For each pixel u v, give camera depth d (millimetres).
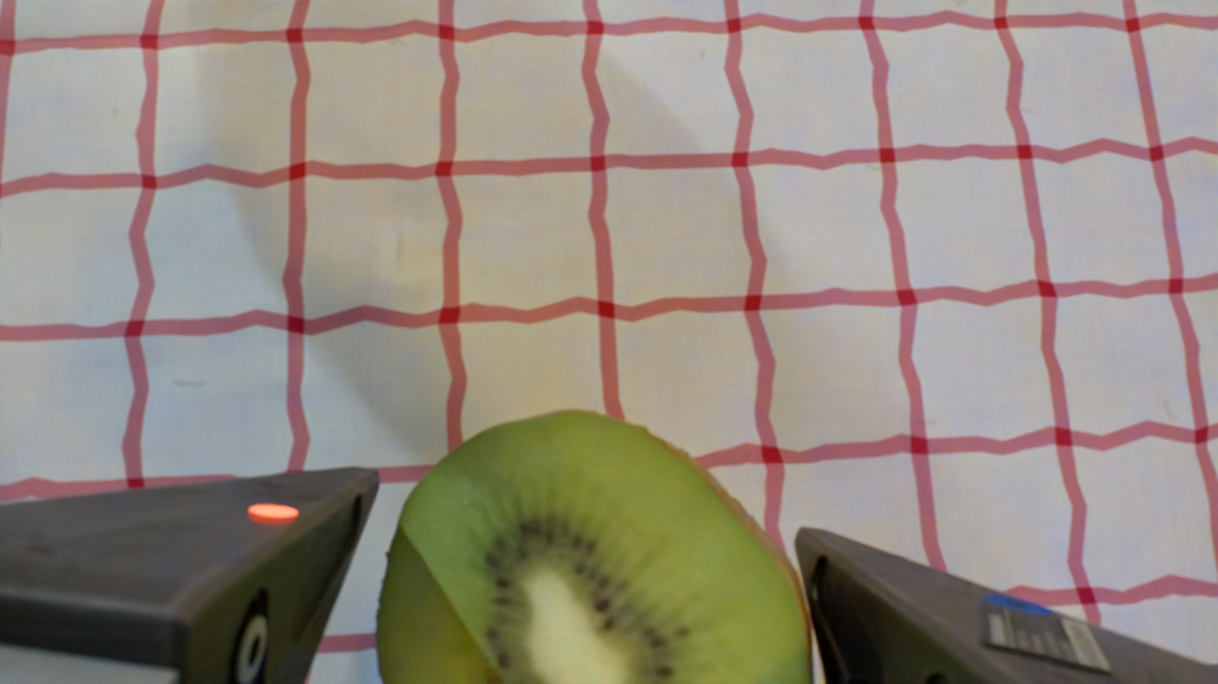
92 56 143
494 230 142
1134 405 143
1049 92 151
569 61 147
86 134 140
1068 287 145
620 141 145
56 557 58
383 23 147
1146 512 140
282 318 137
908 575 93
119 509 73
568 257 141
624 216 143
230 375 135
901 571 95
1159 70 153
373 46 146
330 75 144
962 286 144
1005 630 74
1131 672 67
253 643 66
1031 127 150
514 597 101
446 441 135
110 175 140
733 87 148
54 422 132
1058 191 148
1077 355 143
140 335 135
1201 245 148
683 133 146
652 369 139
